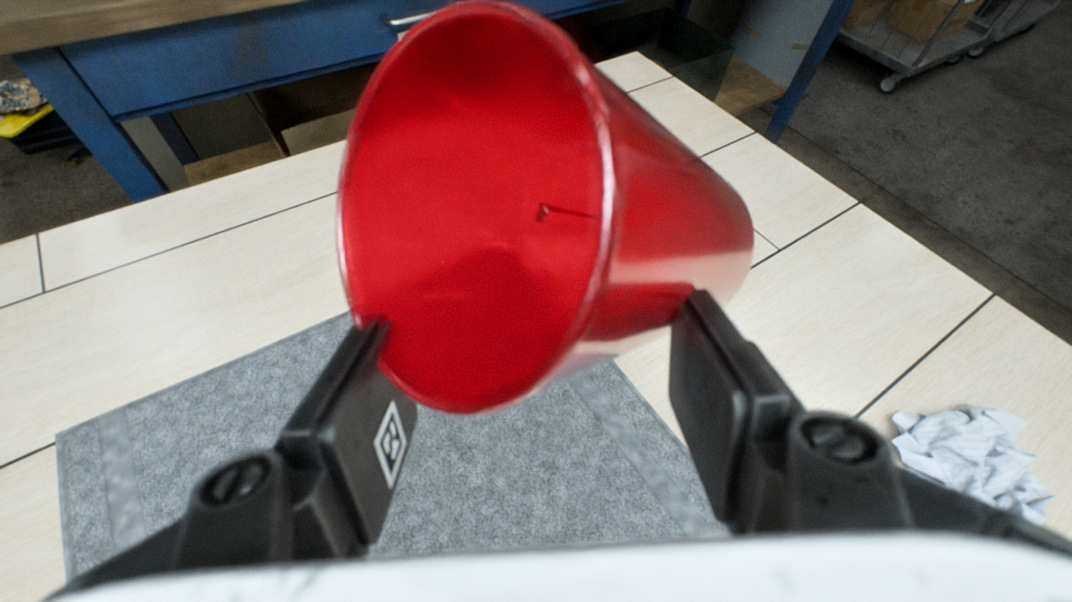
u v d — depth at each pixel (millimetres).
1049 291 1624
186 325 526
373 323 100
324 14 750
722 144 786
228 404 471
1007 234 1784
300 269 581
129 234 597
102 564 63
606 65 916
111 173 743
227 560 56
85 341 507
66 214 1566
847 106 2256
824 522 53
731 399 73
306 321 538
